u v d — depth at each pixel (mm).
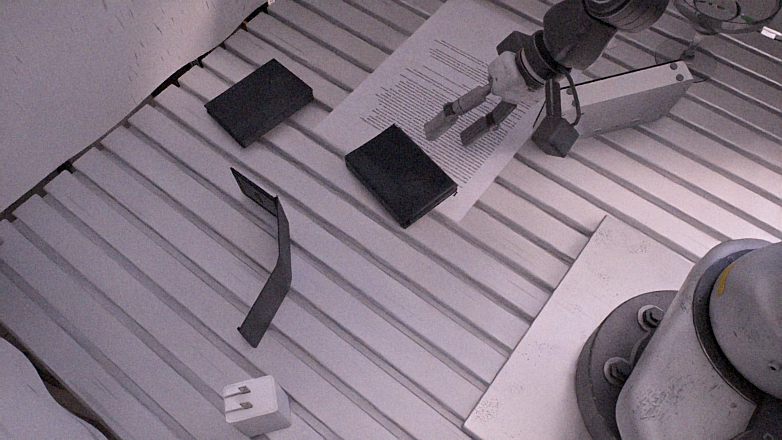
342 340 575
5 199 644
